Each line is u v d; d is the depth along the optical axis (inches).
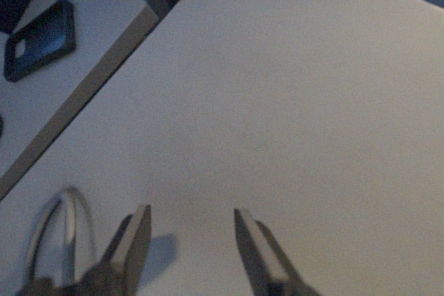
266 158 3.98
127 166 5.60
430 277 2.79
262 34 4.40
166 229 4.75
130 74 6.08
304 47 3.97
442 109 2.98
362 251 3.14
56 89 7.83
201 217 4.41
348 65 3.59
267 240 2.71
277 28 4.27
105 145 6.12
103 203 5.80
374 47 3.46
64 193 6.02
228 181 4.26
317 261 3.38
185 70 5.19
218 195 4.31
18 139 8.61
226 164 4.33
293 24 4.13
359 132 3.38
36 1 9.82
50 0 9.17
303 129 3.76
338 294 3.20
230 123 4.43
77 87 7.32
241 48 4.57
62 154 7.04
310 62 3.88
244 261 2.89
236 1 4.81
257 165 4.04
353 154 3.37
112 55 7.17
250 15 4.59
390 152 3.17
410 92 3.16
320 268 3.35
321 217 3.44
